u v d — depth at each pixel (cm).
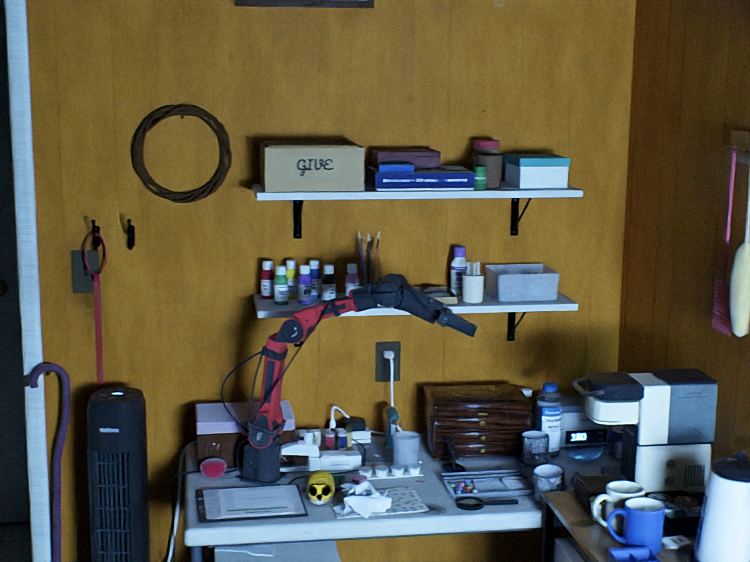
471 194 300.3
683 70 289.4
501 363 333.6
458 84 316.5
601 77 322.1
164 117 303.6
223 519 268.9
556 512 263.1
